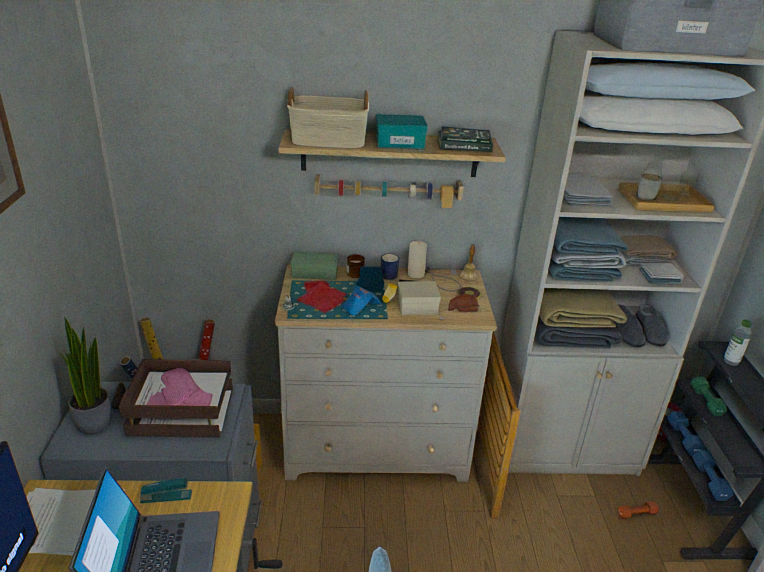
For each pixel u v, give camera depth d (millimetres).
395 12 2379
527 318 2697
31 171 2009
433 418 2799
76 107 2316
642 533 2813
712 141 2257
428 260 2922
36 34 2016
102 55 2416
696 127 2248
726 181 2416
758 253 2823
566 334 2712
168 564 1722
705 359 3223
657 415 2887
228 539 1814
